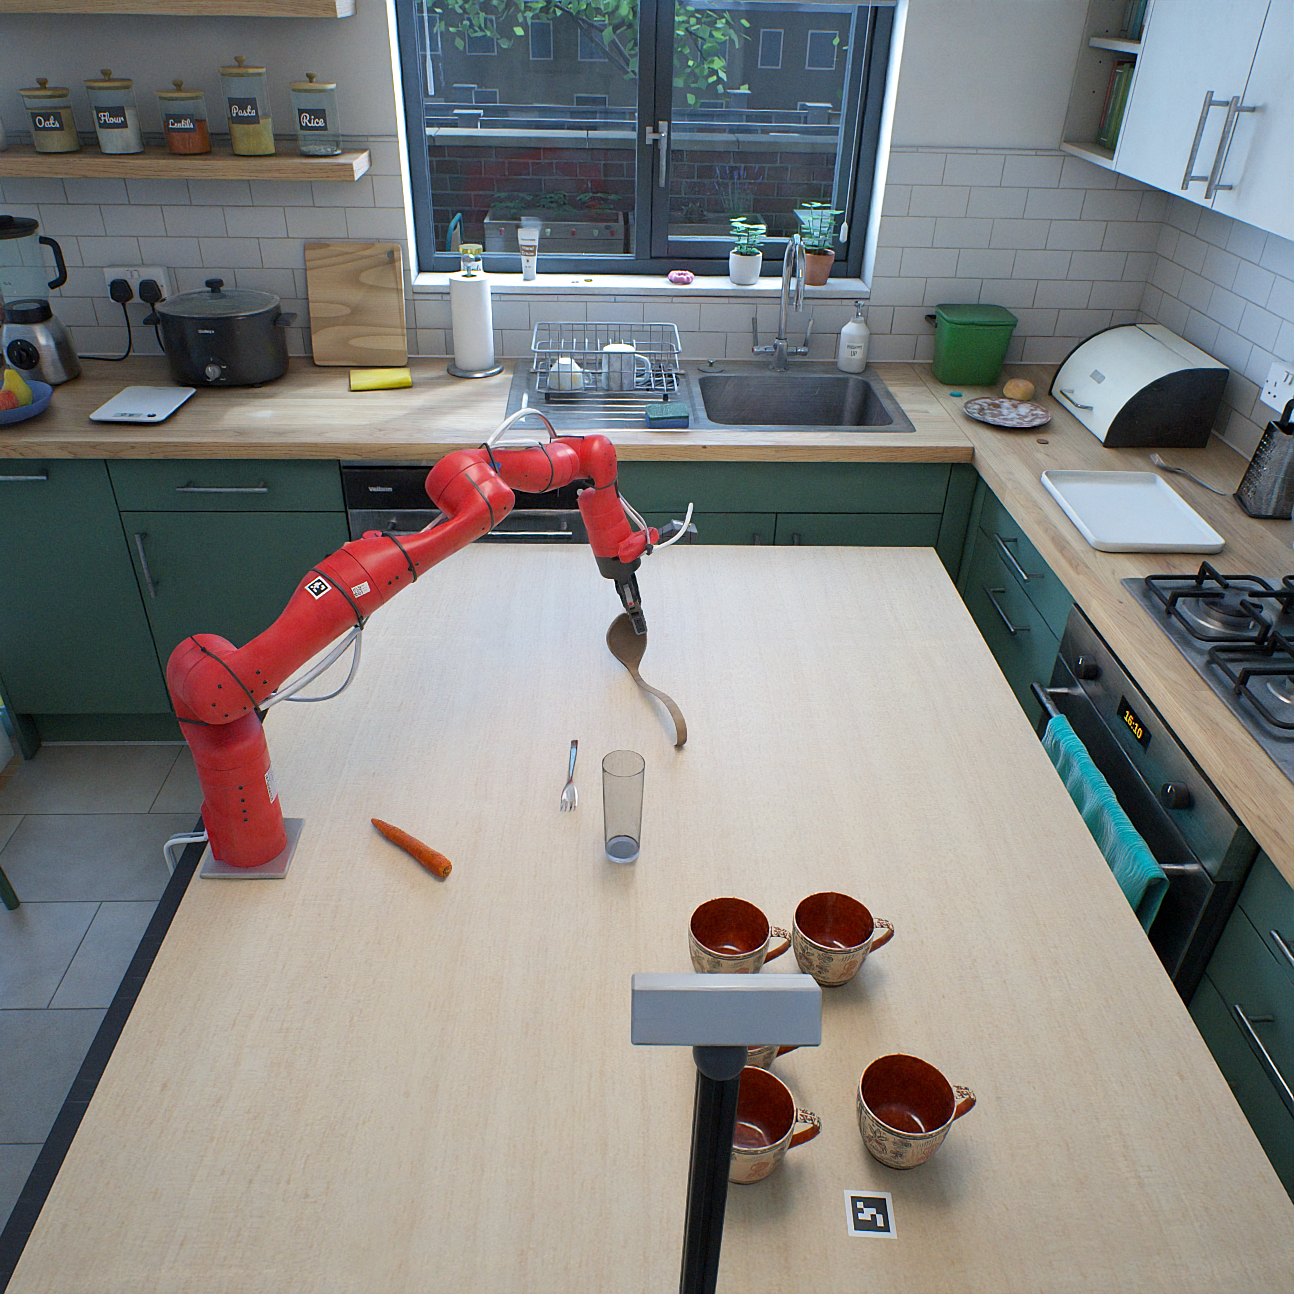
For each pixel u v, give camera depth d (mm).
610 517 1776
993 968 1359
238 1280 1015
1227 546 2016
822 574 2235
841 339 2800
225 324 2516
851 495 2508
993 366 2738
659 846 1534
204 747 1361
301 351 2835
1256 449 2146
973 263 2785
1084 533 2025
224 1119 1156
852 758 1716
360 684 1857
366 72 2495
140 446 2326
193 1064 1213
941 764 1708
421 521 2484
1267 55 1818
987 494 2441
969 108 2592
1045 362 2938
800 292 2530
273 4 2225
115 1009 1277
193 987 1304
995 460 2345
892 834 1567
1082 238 2762
